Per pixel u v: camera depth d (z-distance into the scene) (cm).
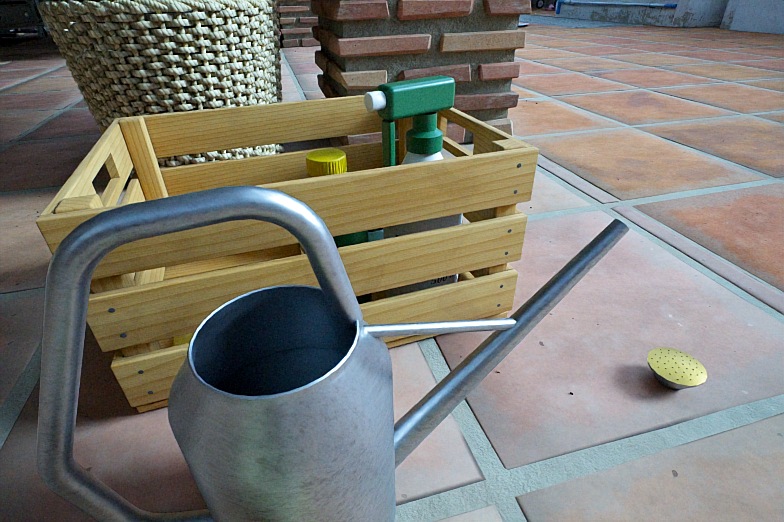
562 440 37.6
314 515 22.2
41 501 33.8
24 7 405.6
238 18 77.5
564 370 44.4
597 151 102.5
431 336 48.4
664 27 393.4
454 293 45.4
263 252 63.2
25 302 56.0
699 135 112.2
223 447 19.9
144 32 71.4
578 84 172.3
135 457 37.0
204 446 20.2
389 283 41.7
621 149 103.4
